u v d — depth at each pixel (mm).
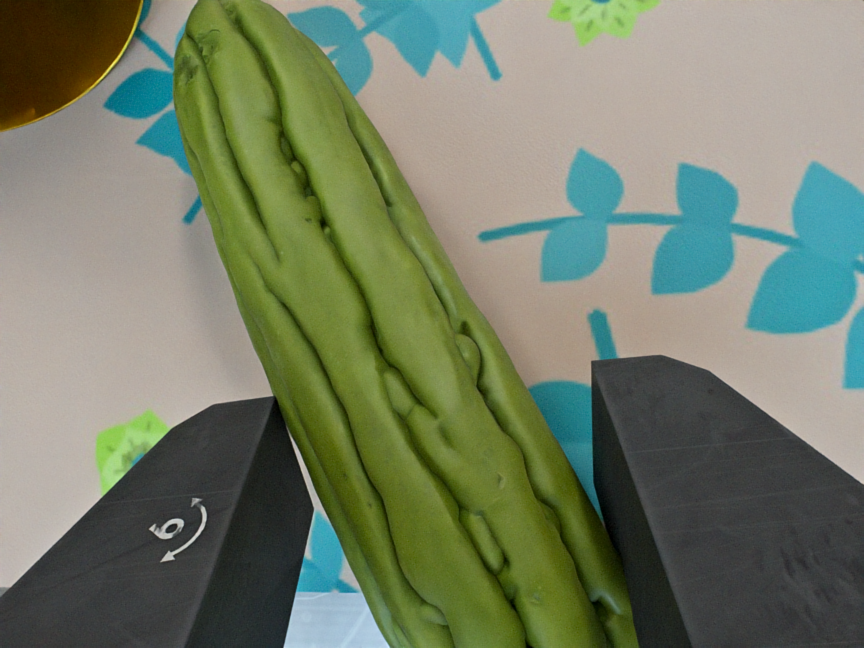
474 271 124
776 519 65
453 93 131
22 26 149
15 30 149
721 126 121
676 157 121
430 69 132
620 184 122
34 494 132
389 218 96
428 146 130
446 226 127
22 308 139
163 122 141
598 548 85
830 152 117
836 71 119
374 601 90
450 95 131
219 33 105
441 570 80
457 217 127
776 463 72
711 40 124
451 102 131
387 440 83
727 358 115
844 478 68
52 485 132
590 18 128
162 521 78
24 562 131
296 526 100
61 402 135
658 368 89
